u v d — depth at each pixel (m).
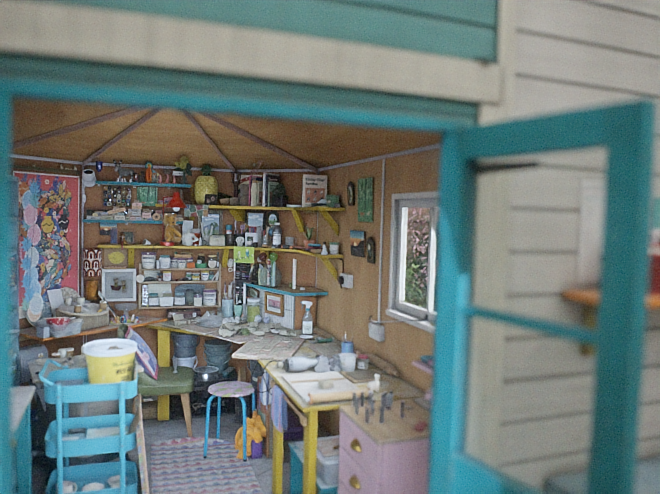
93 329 4.078
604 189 1.044
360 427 2.418
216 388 3.795
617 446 1.019
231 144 4.274
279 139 3.894
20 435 2.552
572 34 1.574
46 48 1.099
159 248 4.683
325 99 1.333
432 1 1.413
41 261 4.139
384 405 2.631
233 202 4.601
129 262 4.570
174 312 4.630
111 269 4.514
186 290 4.703
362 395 2.653
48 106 2.896
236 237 4.709
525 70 1.524
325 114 1.331
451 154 1.408
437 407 1.454
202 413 4.511
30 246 3.878
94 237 4.500
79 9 1.116
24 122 3.130
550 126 1.150
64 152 4.116
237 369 4.931
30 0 1.100
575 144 1.099
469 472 1.352
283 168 4.657
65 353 3.633
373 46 1.344
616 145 1.023
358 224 3.755
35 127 3.370
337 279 4.117
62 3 1.121
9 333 1.101
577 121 1.095
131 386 2.909
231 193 4.868
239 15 1.247
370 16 1.357
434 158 2.835
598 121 1.055
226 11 1.237
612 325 1.030
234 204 4.604
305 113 1.314
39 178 4.091
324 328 4.376
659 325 1.757
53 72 1.123
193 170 4.745
